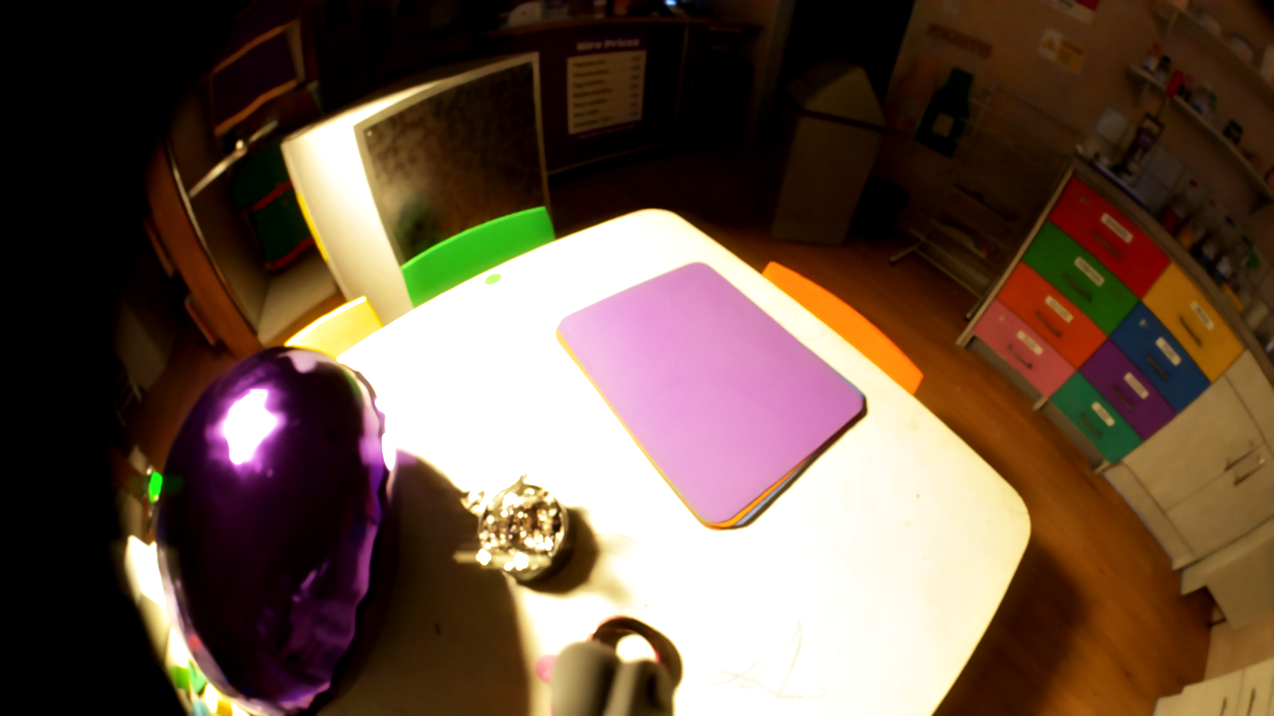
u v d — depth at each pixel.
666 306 0.483
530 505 0.289
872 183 1.833
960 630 0.306
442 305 0.436
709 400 0.411
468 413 0.356
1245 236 0.612
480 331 0.422
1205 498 0.804
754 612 0.300
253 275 0.815
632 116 1.774
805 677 0.270
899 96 1.536
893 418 0.449
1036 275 1.120
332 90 1.377
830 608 0.310
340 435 0.168
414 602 0.233
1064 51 0.866
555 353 0.423
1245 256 0.646
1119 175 0.759
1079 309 1.052
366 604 0.142
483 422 0.354
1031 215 1.436
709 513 0.339
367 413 0.208
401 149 0.406
